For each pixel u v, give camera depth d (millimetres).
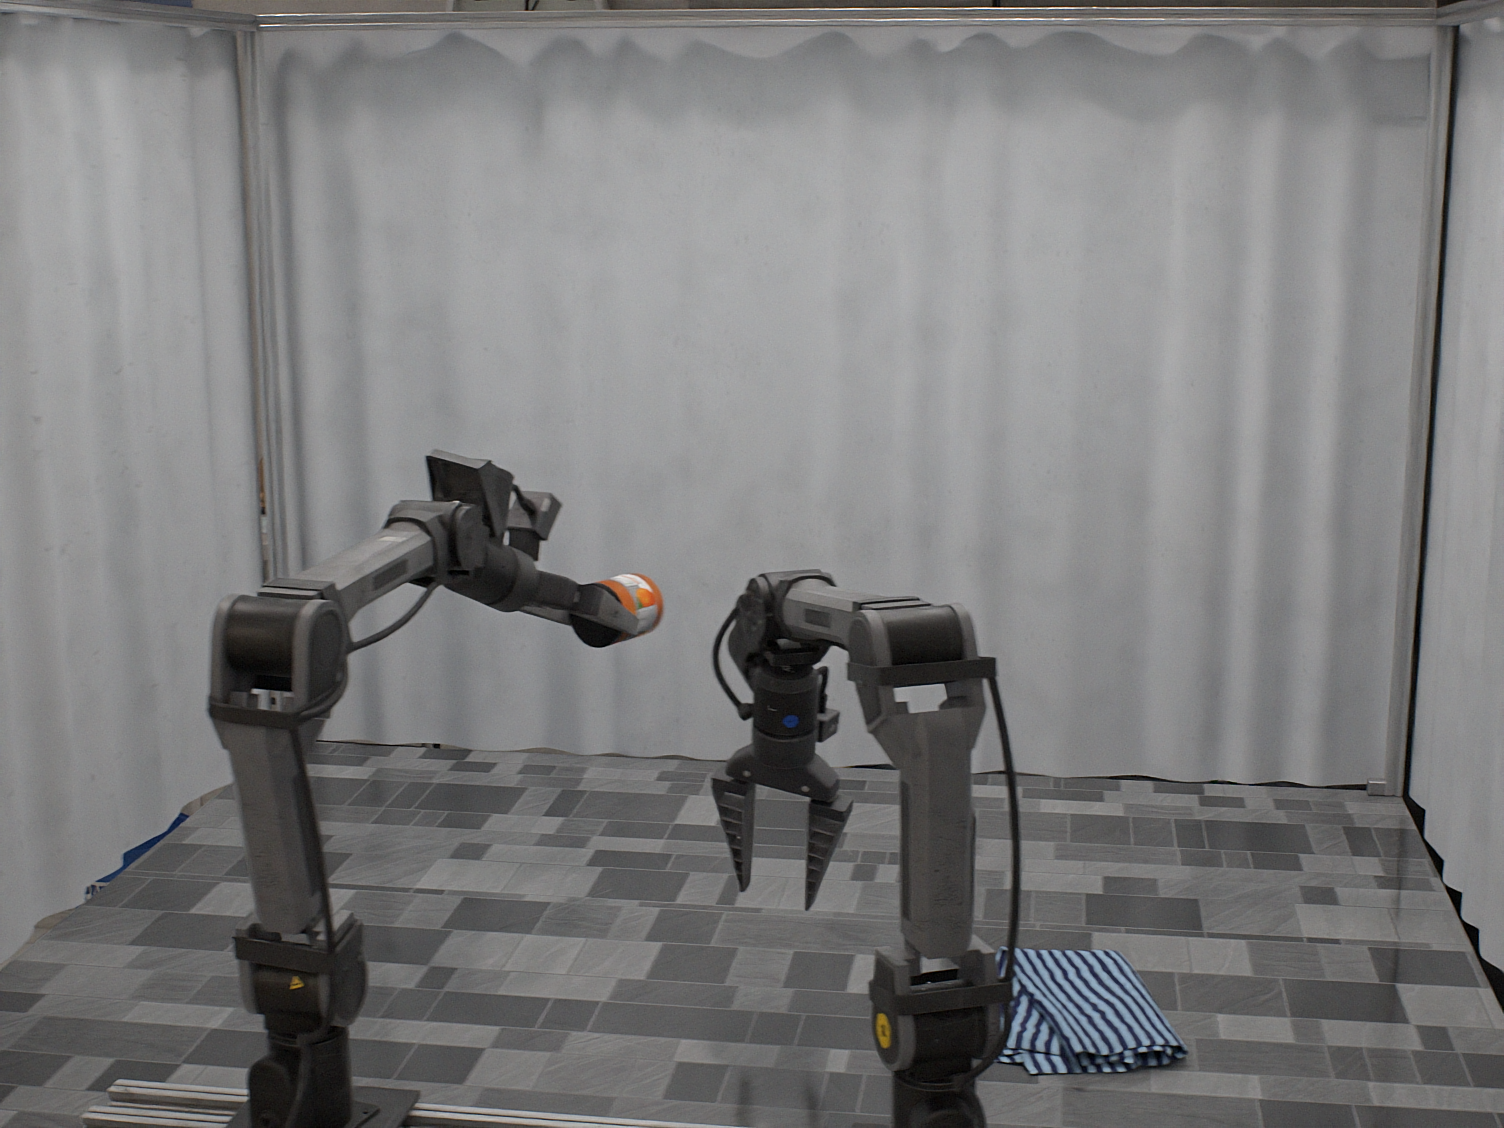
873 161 2478
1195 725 2557
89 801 2221
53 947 2061
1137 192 2440
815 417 2547
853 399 2538
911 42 2435
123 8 2167
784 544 2600
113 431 2253
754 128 2493
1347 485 2475
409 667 2709
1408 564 2454
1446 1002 1933
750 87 2482
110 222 2220
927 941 1517
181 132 2381
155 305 2350
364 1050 1839
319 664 1531
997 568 2559
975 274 2479
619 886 2229
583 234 2541
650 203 2526
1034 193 2452
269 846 1551
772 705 1817
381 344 2613
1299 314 2445
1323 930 2105
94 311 2203
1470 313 2225
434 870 2275
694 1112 1726
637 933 2102
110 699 2278
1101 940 2083
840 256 2497
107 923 2123
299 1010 1600
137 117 2279
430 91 2533
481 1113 1684
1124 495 2520
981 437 2519
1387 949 2056
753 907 2171
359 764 2642
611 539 2628
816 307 2517
